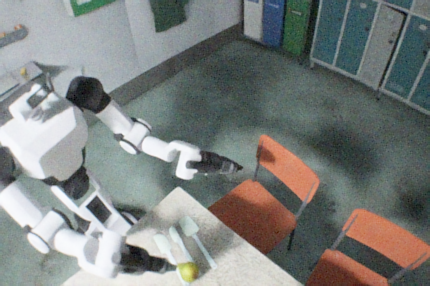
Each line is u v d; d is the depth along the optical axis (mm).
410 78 2410
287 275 982
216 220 1159
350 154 2316
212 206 1524
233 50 3605
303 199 1331
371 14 2353
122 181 2214
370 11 2343
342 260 1272
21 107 704
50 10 1850
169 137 2540
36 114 772
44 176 837
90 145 2507
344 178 2147
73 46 2151
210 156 1064
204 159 1047
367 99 2832
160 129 2617
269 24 3340
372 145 2375
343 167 2223
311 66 3221
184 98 2929
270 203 1528
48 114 834
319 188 2096
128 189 2158
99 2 1968
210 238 1103
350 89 2959
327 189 2086
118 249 675
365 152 2323
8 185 722
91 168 2316
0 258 1724
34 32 1839
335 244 1267
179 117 2724
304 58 3427
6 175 718
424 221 1817
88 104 938
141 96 2988
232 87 3032
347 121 2603
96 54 2359
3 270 1662
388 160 2246
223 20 3424
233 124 2627
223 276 993
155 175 2247
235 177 2207
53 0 1828
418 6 1999
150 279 990
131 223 1281
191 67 3349
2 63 1756
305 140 2452
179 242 1086
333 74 3168
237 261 1032
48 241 730
